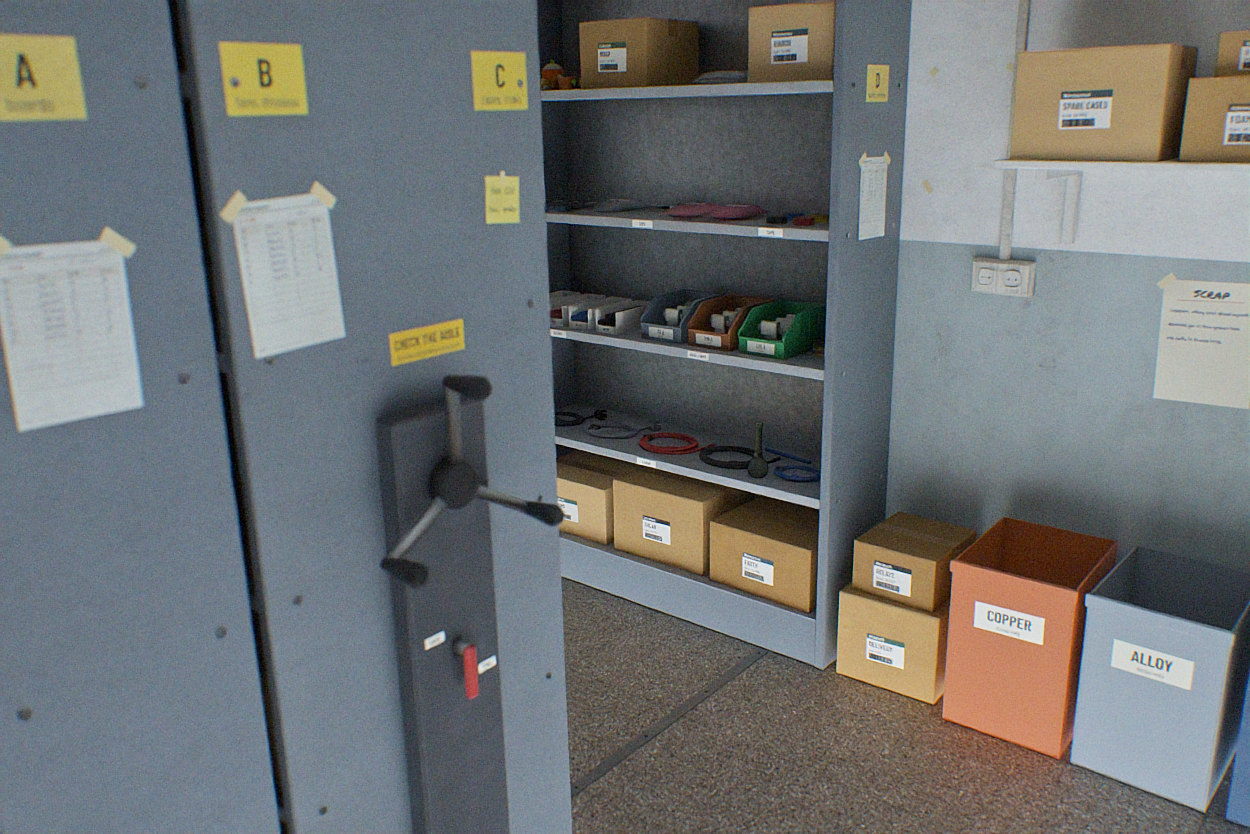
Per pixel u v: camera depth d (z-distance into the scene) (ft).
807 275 10.305
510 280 5.885
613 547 11.536
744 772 8.404
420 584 5.035
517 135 5.746
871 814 7.876
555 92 10.362
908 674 9.355
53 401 4.074
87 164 4.036
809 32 8.702
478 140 5.536
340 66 4.823
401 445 5.259
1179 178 8.085
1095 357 8.792
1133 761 8.070
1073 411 9.013
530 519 6.342
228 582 4.810
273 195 4.667
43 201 3.936
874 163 9.015
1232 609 8.446
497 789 6.263
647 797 8.126
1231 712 7.963
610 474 11.898
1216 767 7.859
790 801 8.042
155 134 4.219
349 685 5.462
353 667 5.463
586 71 10.301
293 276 4.807
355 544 5.342
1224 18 7.658
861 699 9.395
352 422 5.203
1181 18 7.831
